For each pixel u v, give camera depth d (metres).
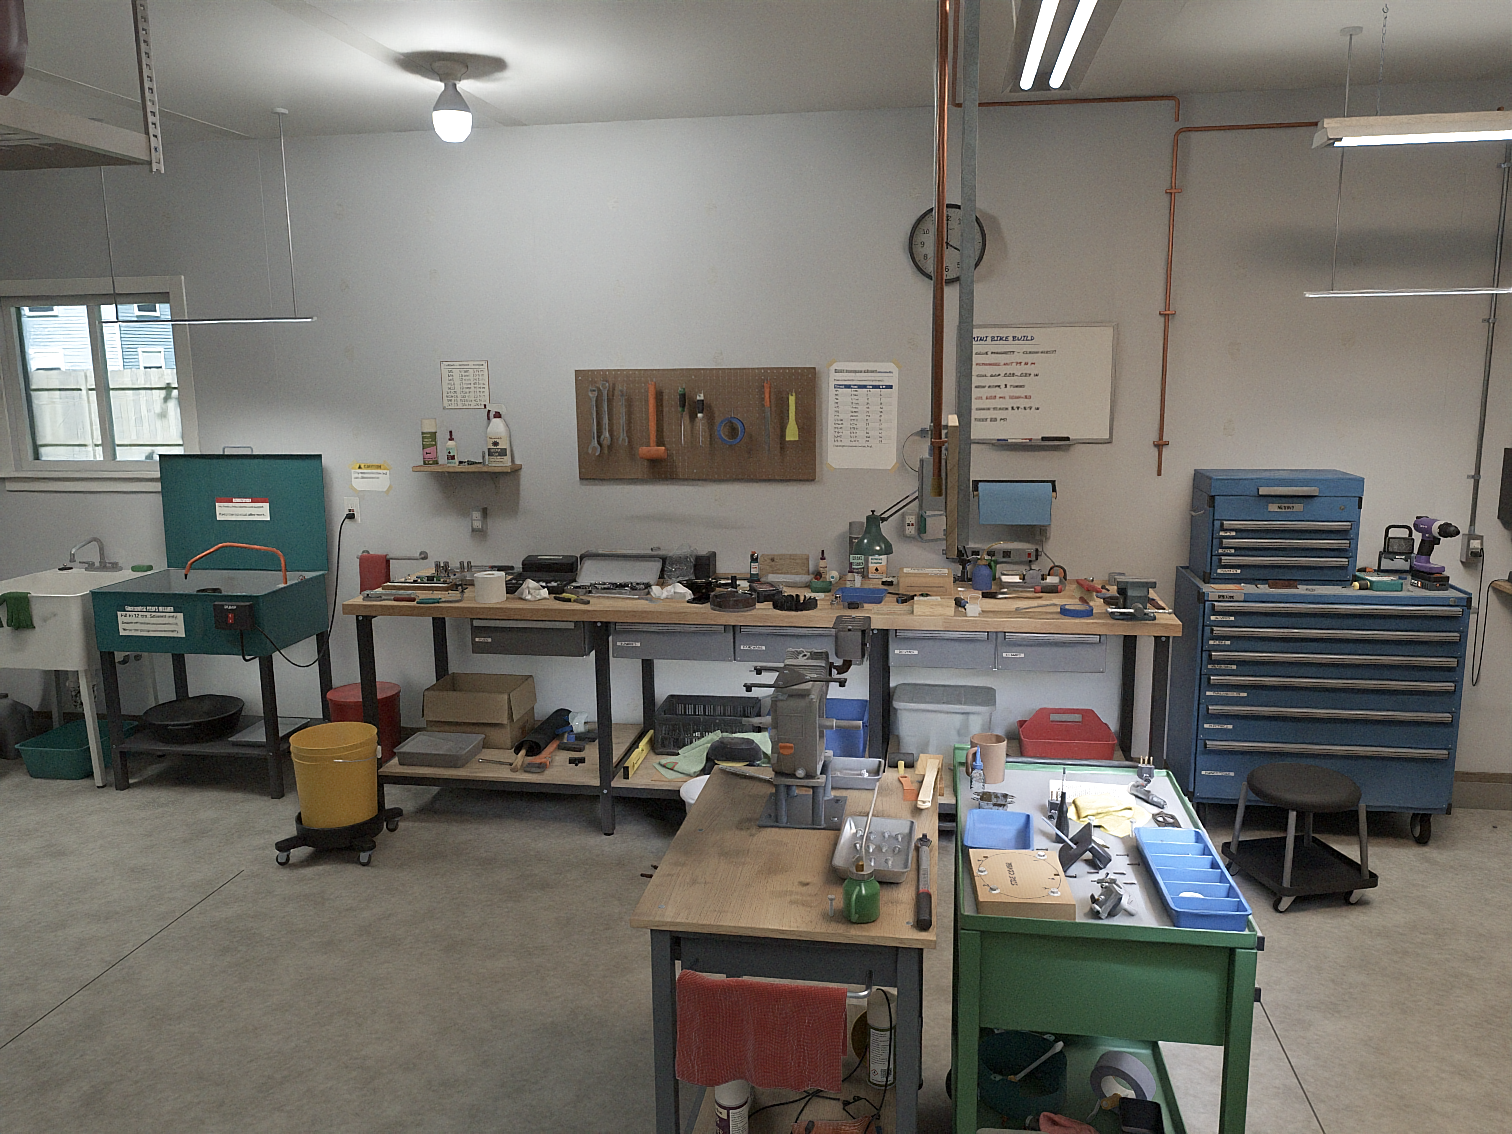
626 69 3.803
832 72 3.879
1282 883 3.696
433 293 4.877
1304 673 4.094
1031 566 4.662
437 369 4.933
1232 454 4.460
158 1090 2.875
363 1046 3.049
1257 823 4.416
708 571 4.696
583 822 4.510
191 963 3.484
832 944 2.049
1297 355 4.359
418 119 4.541
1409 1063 2.918
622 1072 2.923
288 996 3.295
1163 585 4.589
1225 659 4.105
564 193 4.711
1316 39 3.547
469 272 4.835
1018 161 4.403
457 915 3.764
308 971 3.429
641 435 4.810
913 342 4.585
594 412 4.775
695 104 4.339
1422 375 4.300
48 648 4.831
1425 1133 2.656
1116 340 4.443
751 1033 2.003
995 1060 2.656
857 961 2.084
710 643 4.157
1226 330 4.385
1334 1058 2.942
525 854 4.224
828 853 2.328
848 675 4.869
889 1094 2.489
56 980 3.397
